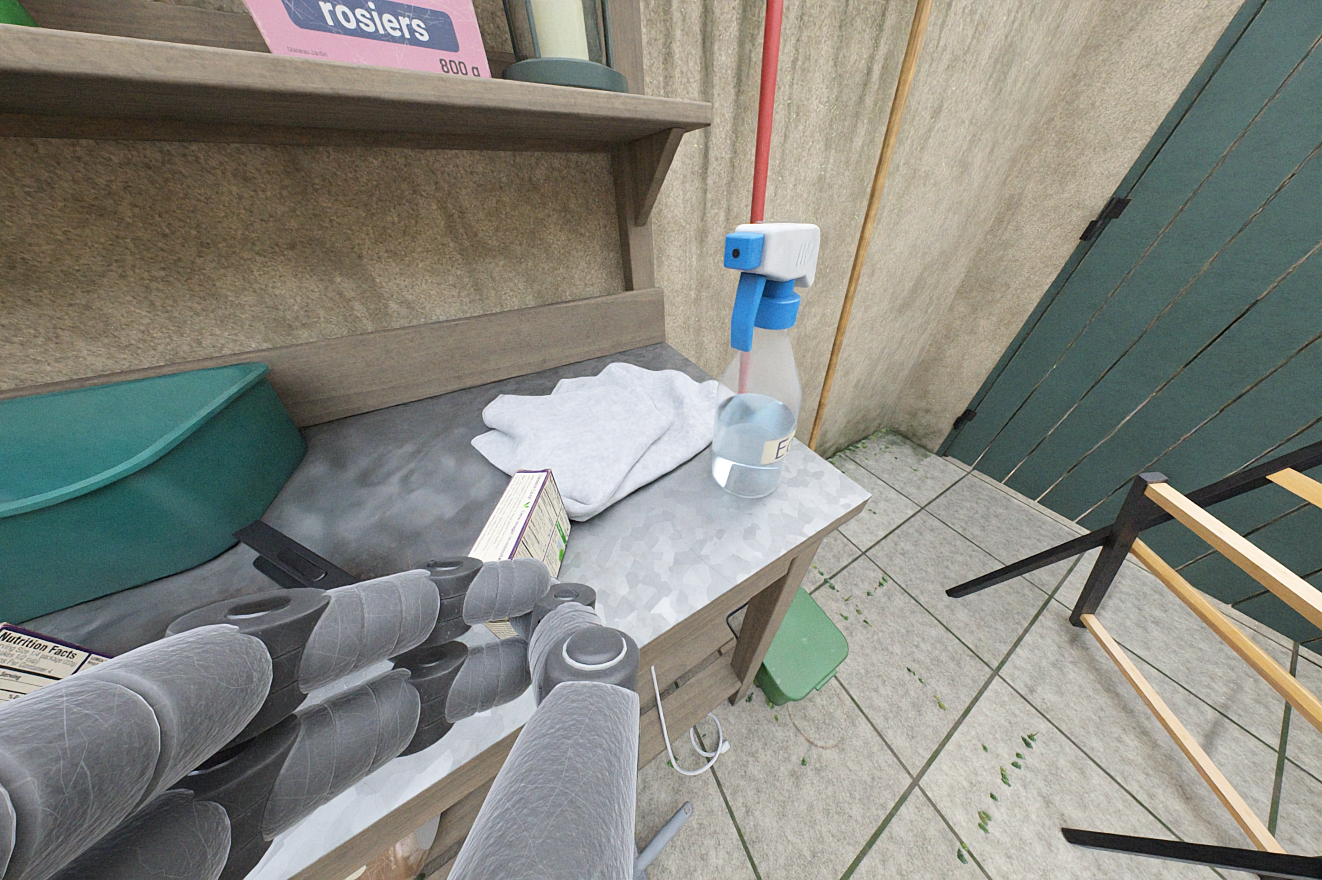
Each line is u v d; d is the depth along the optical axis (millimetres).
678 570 234
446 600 99
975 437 1353
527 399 403
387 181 370
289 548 191
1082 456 1094
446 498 294
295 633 70
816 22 508
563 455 299
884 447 1579
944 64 673
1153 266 868
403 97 220
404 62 237
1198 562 950
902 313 1144
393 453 347
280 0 200
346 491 303
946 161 836
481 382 465
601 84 277
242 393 282
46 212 281
